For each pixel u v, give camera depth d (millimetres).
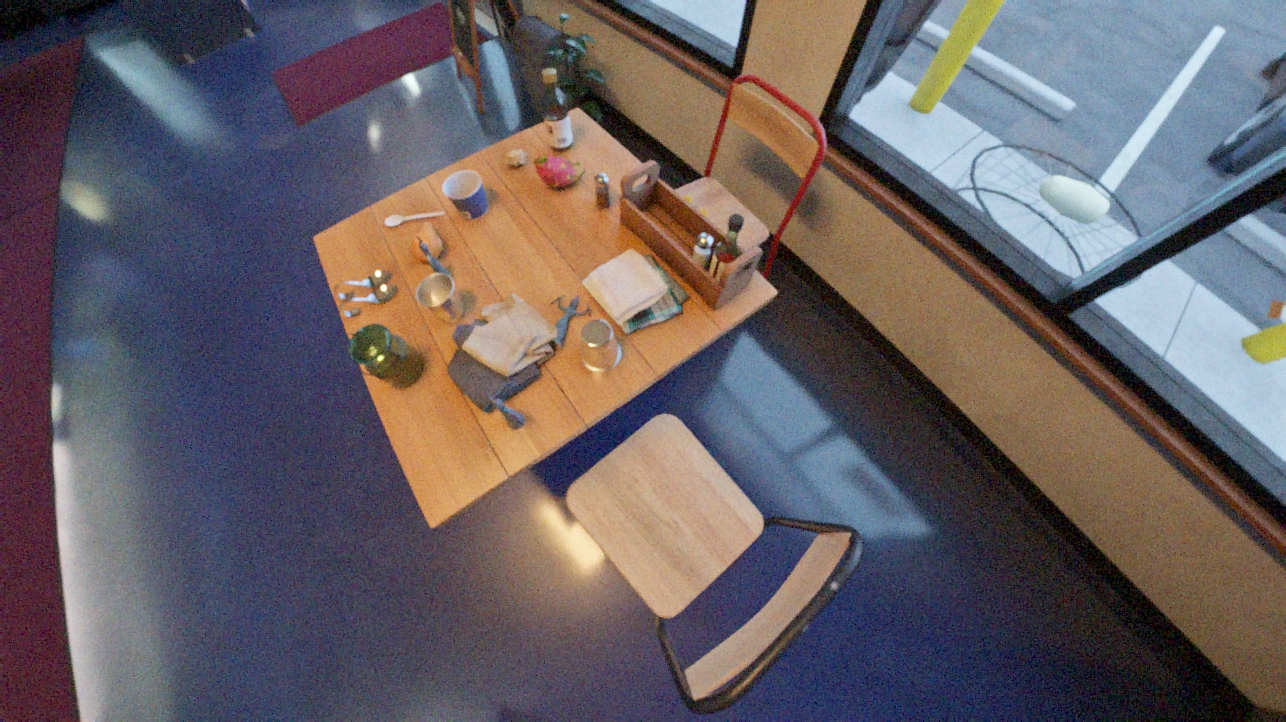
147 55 2851
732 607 1203
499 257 870
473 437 699
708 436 1449
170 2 2449
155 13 2435
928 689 1081
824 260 1566
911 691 1081
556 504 1343
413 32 2761
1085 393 972
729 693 466
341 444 1415
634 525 903
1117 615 1144
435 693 1082
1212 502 819
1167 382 829
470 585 1223
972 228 1034
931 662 1114
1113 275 787
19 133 2400
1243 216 570
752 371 1558
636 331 792
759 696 1090
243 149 2196
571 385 744
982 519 1302
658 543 886
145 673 1053
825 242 1507
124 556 1204
